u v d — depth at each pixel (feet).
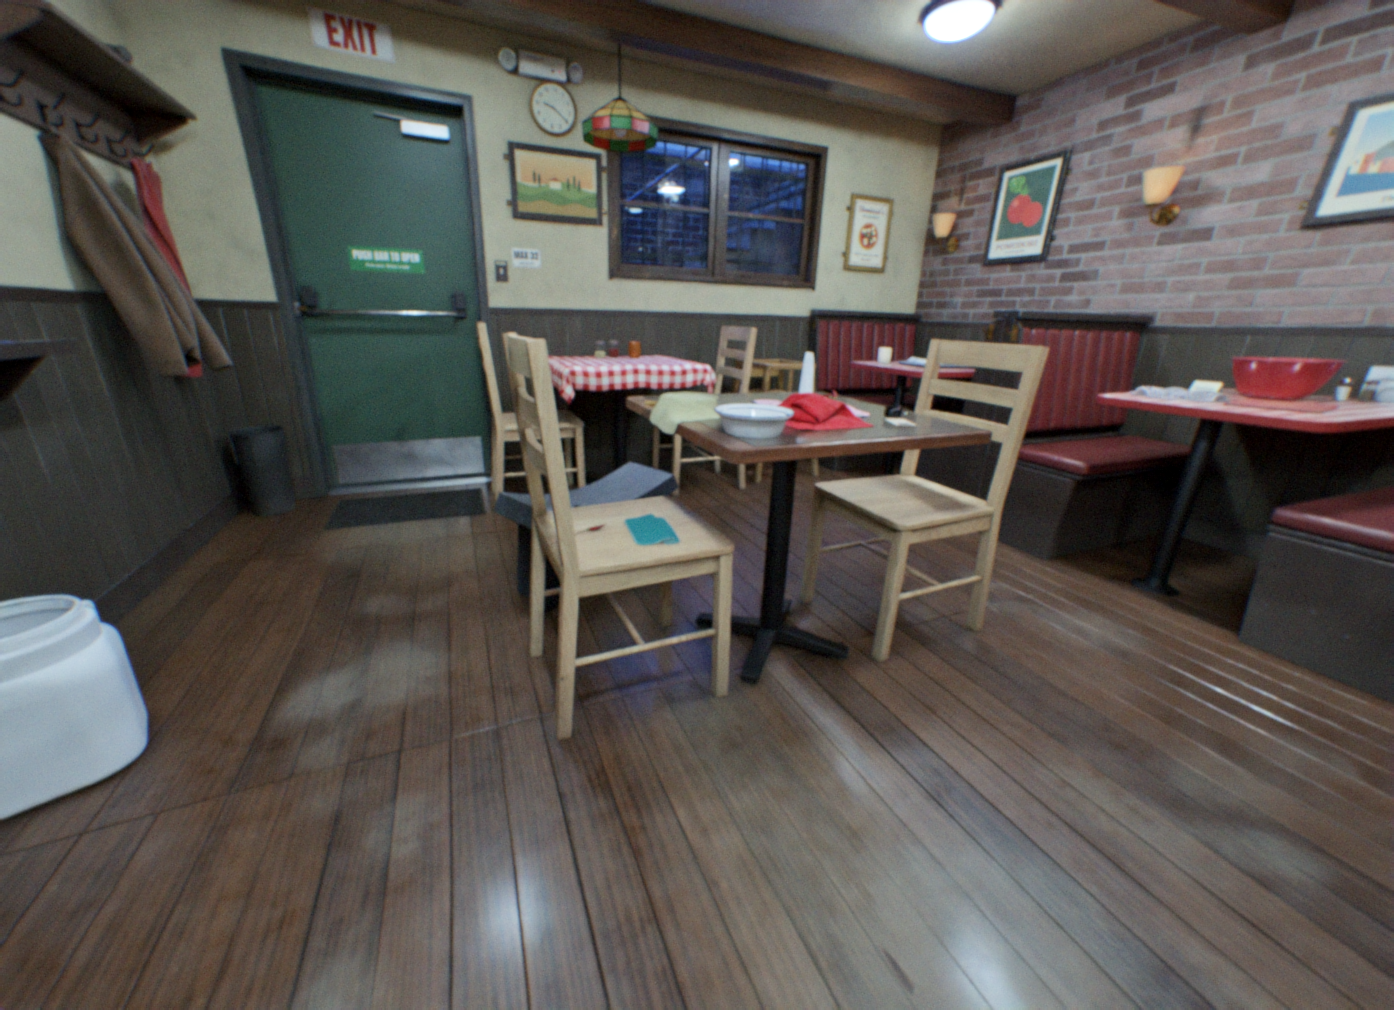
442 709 4.640
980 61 9.394
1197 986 2.876
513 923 3.028
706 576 7.179
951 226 12.053
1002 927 3.083
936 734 4.502
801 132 11.181
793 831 3.614
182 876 3.266
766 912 3.116
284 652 5.347
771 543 5.342
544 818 3.661
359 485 10.424
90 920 3.051
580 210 9.998
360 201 9.058
